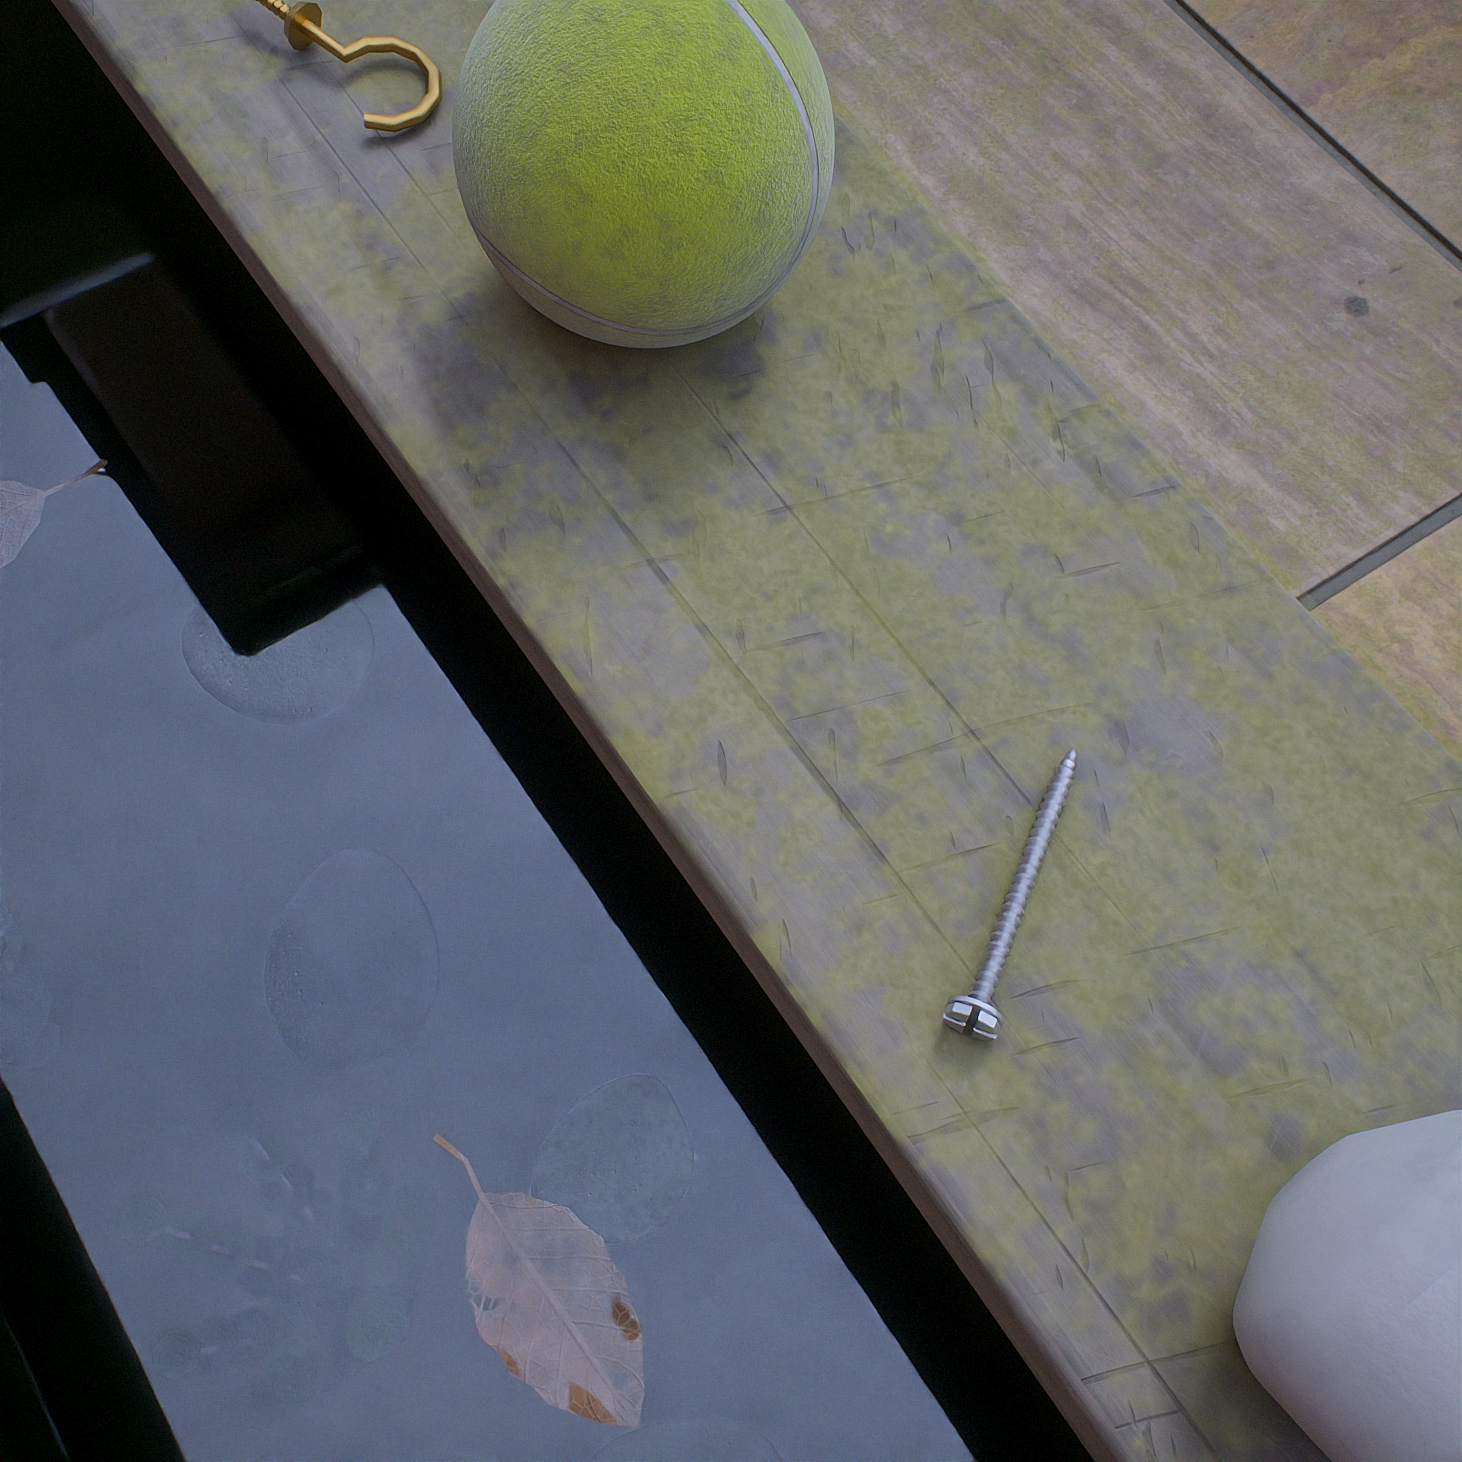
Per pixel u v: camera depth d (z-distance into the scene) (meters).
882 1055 0.267
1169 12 1.108
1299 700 0.292
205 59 0.357
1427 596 0.928
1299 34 1.097
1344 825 0.283
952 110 1.080
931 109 1.080
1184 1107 0.264
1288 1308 0.218
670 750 0.290
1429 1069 0.266
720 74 0.272
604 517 0.310
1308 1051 0.267
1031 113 1.077
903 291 0.330
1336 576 0.940
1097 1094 0.265
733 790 0.287
